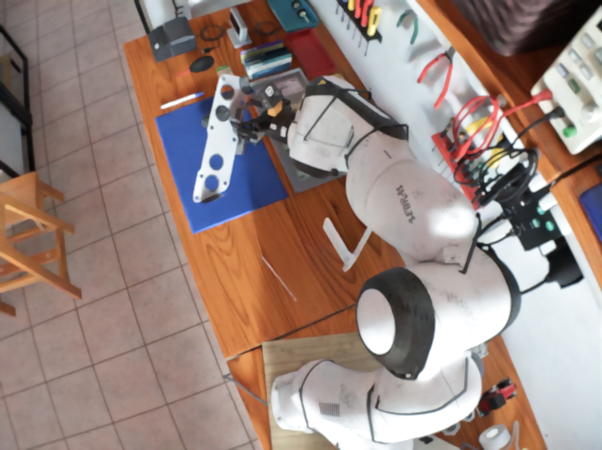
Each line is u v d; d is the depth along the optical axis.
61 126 2.070
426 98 0.954
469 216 0.400
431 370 0.387
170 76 1.256
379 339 0.367
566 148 0.336
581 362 0.702
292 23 1.346
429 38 0.828
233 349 0.989
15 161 1.810
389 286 0.367
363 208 0.479
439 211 0.390
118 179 1.970
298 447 0.905
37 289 1.766
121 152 2.020
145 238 1.873
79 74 2.198
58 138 2.043
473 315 0.369
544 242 0.459
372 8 0.929
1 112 1.767
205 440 1.589
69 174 1.972
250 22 1.346
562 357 0.766
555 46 0.384
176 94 1.232
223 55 1.290
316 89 0.628
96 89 2.156
